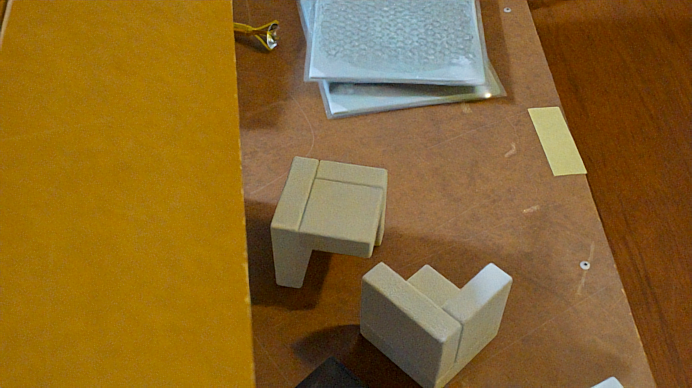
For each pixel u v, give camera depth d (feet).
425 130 1.875
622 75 6.446
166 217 0.949
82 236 0.855
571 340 1.496
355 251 1.432
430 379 1.379
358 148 1.829
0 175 0.838
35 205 0.842
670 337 4.782
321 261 1.608
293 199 1.468
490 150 1.835
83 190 0.896
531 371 1.450
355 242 1.412
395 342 1.396
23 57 0.968
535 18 6.948
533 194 1.745
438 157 1.816
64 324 0.775
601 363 1.465
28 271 0.787
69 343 0.766
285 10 2.186
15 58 0.958
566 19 6.949
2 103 0.902
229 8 1.341
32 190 0.852
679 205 5.505
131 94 1.049
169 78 1.120
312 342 1.480
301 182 1.497
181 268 0.914
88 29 1.077
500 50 2.088
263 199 1.717
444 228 1.674
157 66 1.120
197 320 0.881
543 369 1.453
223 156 1.087
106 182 0.925
